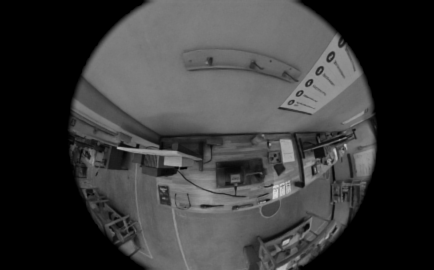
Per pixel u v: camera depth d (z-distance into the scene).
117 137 0.297
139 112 0.339
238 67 0.196
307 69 0.146
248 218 1.039
